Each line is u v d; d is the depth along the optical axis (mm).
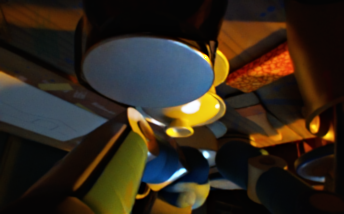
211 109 308
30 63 375
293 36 228
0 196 2049
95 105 477
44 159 2355
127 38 143
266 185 112
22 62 374
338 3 195
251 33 316
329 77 190
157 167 96
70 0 287
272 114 498
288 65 341
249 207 1320
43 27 324
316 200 92
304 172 429
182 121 305
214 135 485
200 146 453
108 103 468
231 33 317
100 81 181
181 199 119
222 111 322
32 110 504
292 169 699
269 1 275
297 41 222
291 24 235
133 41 145
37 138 641
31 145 2308
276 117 509
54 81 413
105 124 87
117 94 196
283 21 297
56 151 2458
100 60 161
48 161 2376
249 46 336
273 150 749
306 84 211
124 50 152
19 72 396
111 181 53
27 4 294
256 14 290
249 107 452
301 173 435
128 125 81
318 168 407
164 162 99
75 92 440
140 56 156
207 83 177
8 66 384
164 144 101
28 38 343
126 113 84
